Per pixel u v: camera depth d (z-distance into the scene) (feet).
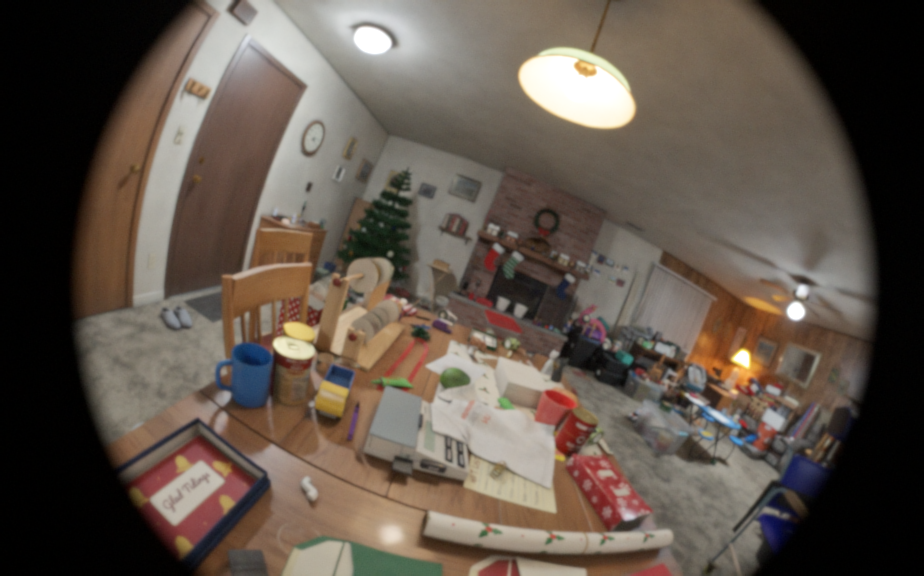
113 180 2.494
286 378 1.523
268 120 6.386
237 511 0.694
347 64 7.364
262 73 5.126
